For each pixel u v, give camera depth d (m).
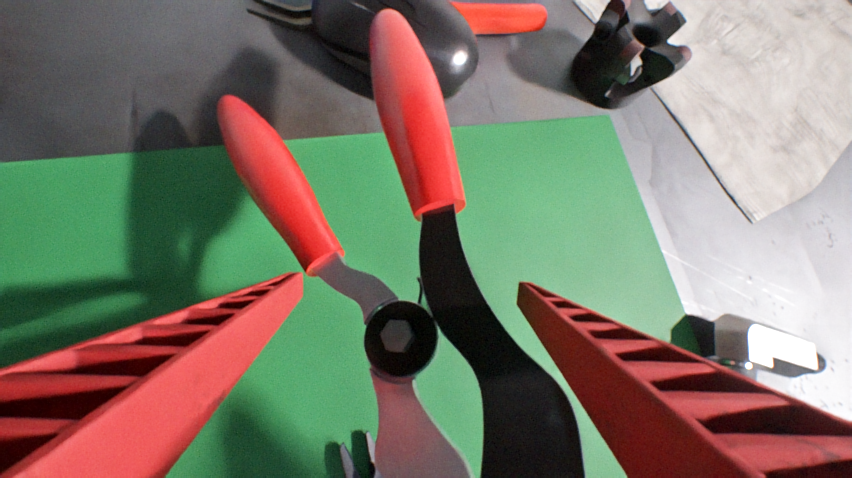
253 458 0.146
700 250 0.233
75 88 0.175
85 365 0.056
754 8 0.322
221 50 0.197
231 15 0.205
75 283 0.149
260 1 0.209
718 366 0.061
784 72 0.290
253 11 0.206
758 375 0.216
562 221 0.211
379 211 0.187
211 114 0.186
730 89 0.282
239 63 0.197
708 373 0.060
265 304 0.084
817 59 0.320
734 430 0.052
